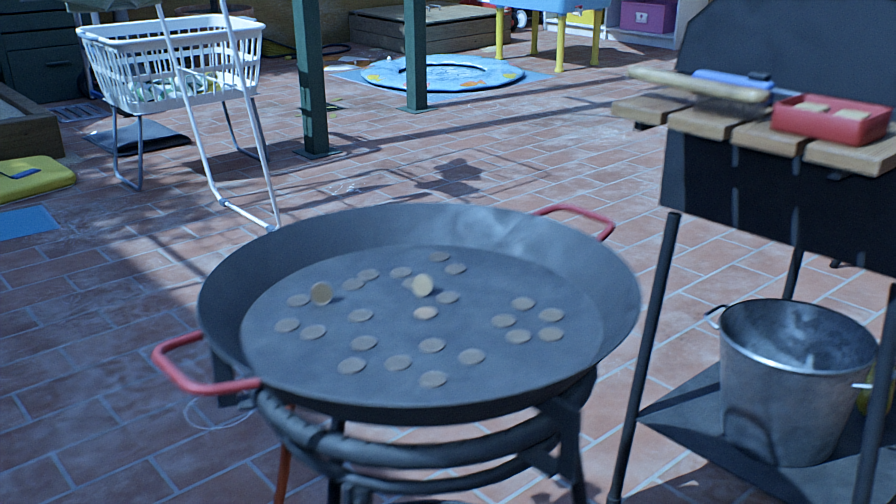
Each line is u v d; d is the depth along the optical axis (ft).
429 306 2.641
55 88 14.044
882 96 3.009
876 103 3.031
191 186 10.022
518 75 15.459
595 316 2.571
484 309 2.619
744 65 3.387
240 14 15.677
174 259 8.014
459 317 2.570
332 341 2.438
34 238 8.528
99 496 4.868
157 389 5.908
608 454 5.186
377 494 4.855
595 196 9.598
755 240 8.351
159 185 10.063
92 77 14.150
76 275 7.692
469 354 2.353
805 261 7.870
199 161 10.962
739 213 3.597
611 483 4.669
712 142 3.602
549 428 2.232
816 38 3.133
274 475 5.022
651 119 3.189
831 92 3.145
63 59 13.986
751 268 7.732
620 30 19.388
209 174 9.385
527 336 2.447
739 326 4.368
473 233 3.094
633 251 8.116
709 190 3.683
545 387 1.989
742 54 3.381
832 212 3.273
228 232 8.647
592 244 2.804
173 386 5.941
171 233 8.631
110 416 5.609
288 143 11.736
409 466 2.115
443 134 12.128
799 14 3.157
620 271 2.620
